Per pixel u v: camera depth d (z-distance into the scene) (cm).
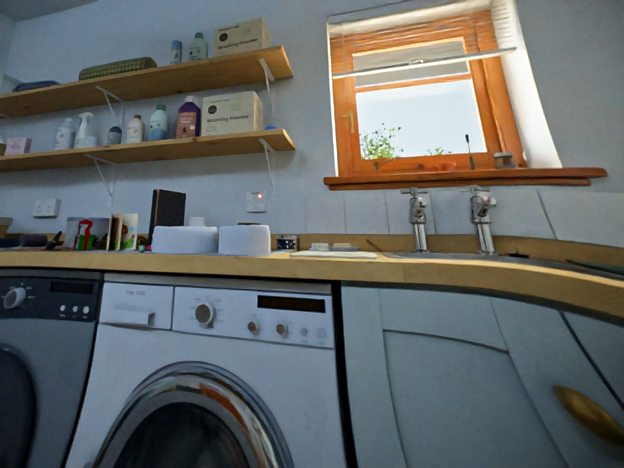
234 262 72.5
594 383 53.2
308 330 67.8
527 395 54.5
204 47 153.7
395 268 62.3
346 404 78.0
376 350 60.0
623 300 53.9
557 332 54.6
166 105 168.9
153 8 191.5
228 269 72.5
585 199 105.7
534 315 55.4
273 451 62.0
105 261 83.3
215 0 177.7
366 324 61.6
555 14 123.0
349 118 154.7
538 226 106.3
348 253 89.4
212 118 135.6
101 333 83.0
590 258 101.4
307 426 63.9
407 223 117.8
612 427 50.2
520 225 107.5
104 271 91.0
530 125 122.1
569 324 54.6
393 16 146.0
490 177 111.5
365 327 61.5
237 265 72.1
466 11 136.8
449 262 61.8
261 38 138.6
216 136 126.6
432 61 133.2
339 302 85.0
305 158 137.3
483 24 145.5
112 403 77.4
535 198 108.4
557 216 105.9
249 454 62.1
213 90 162.1
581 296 54.6
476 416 55.4
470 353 56.8
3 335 93.4
